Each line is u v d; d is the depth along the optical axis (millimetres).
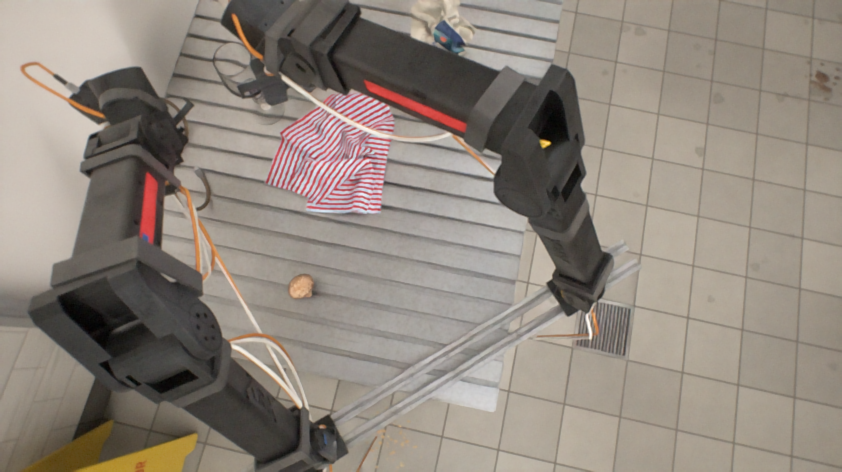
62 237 658
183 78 833
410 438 1447
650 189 1629
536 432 1453
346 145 772
